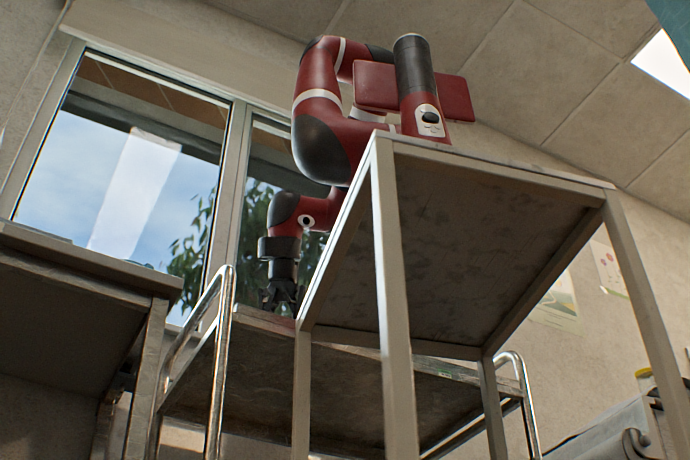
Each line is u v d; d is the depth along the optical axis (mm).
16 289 1179
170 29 2320
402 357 682
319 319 1210
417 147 911
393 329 701
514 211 1012
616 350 2604
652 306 840
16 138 1809
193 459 1520
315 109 1361
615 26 2774
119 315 1241
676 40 1658
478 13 2736
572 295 2675
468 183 968
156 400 1480
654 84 2993
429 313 1203
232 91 2268
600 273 2886
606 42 2836
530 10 2716
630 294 870
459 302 1181
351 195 981
